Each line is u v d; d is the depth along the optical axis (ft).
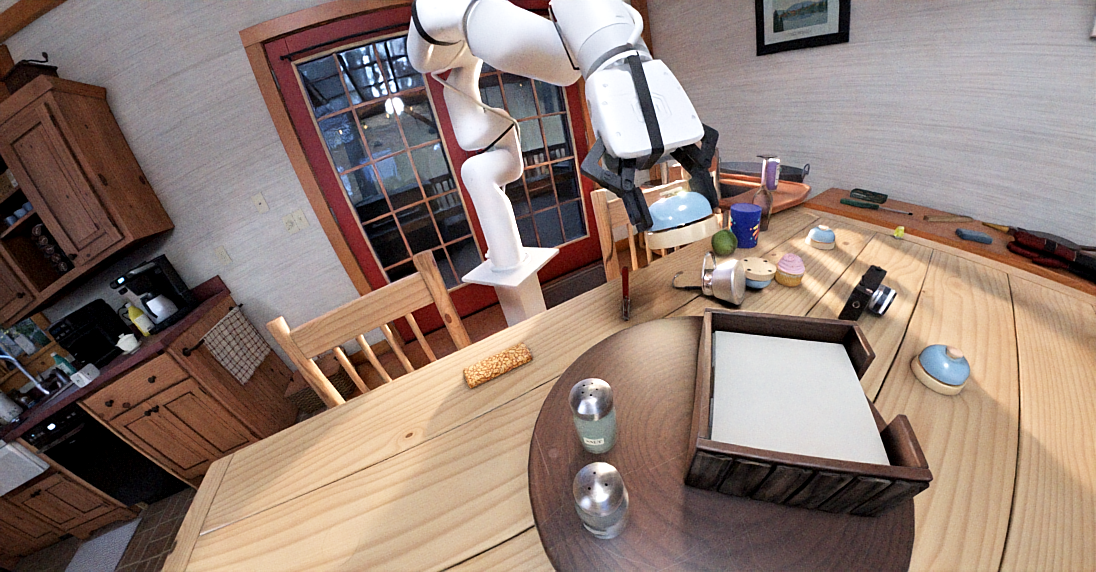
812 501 0.537
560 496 0.798
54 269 1.733
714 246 2.065
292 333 1.689
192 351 2.829
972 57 1.400
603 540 0.664
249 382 3.822
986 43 1.211
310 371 1.808
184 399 2.722
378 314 1.970
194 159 2.897
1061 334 0.575
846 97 2.953
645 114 0.732
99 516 2.089
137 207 2.340
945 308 1.039
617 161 0.903
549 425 1.038
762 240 2.181
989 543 0.320
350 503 0.945
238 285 4.043
